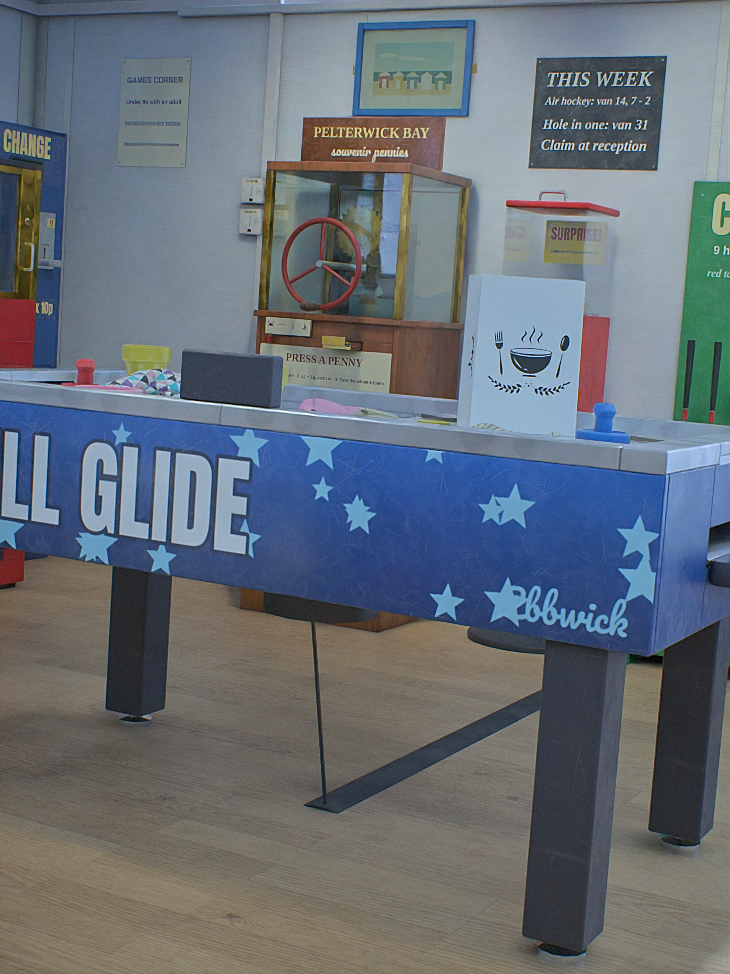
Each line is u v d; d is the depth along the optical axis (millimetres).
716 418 4650
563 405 2854
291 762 3323
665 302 4716
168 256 5563
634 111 4721
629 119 4730
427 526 2396
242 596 4949
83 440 2700
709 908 2643
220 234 5454
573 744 2326
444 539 2384
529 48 4871
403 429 2405
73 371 3299
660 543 2227
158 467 2628
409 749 3484
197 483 2593
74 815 2892
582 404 4585
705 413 4665
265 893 2573
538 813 2360
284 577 2524
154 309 5606
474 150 4980
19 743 3325
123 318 5674
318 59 5227
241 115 5383
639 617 2244
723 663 2902
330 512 2476
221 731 3525
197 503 2595
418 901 2584
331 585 2483
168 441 2615
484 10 4934
